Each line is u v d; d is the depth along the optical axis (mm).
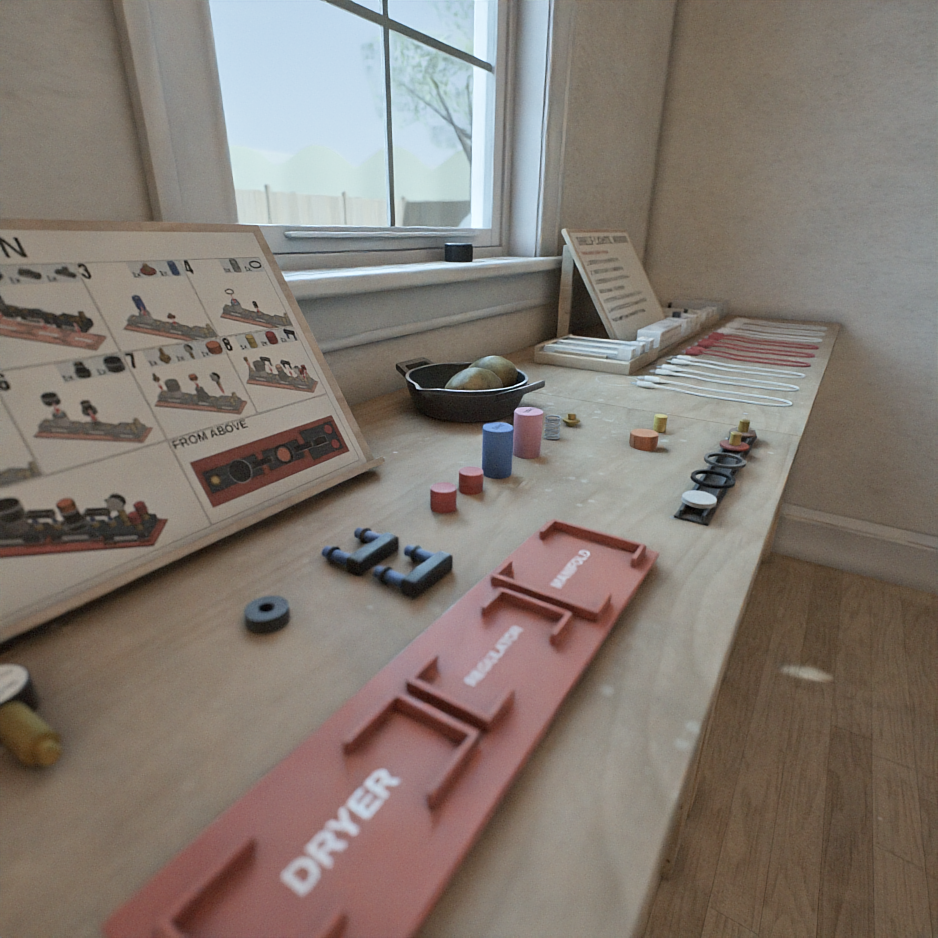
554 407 989
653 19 1765
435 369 1027
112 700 372
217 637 428
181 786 316
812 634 1800
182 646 419
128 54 606
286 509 621
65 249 527
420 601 472
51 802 308
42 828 295
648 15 1727
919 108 1678
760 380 1167
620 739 347
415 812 290
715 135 1951
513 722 343
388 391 1086
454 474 715
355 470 673
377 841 276
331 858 269
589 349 1270
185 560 525
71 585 450
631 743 345
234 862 262
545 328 1598
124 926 244
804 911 1077
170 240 607
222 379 600
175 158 660
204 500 546
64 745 341
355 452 699
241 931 242
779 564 2172
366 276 905
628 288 1604
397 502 640
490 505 636
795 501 2168
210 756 334
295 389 664
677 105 1982
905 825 1235
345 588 487
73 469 476
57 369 491
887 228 1792
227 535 538
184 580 496
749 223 1975
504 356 1378
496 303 1328
